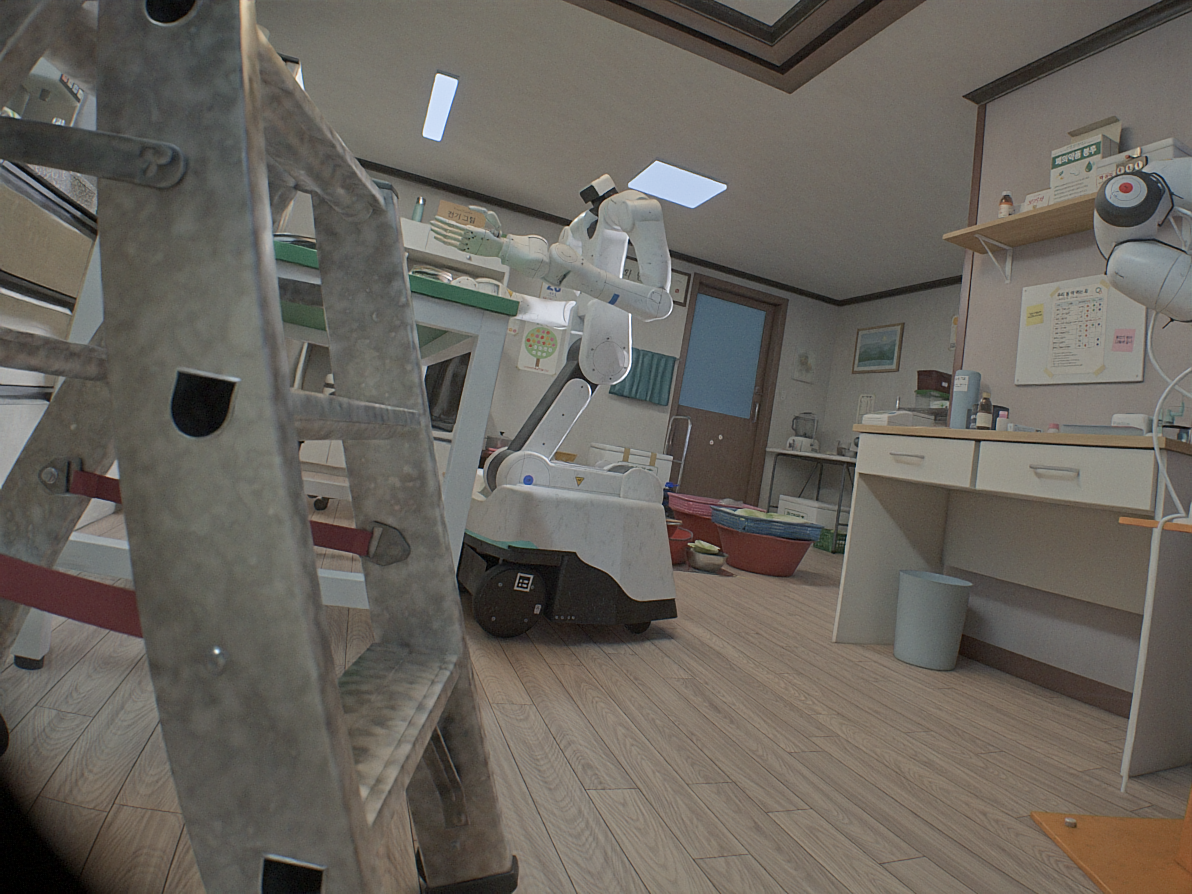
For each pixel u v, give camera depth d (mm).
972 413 2375
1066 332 2296
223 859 317
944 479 2032
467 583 1953
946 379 5075
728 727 1403
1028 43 2520
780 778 1190
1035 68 2634
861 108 3222
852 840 995
